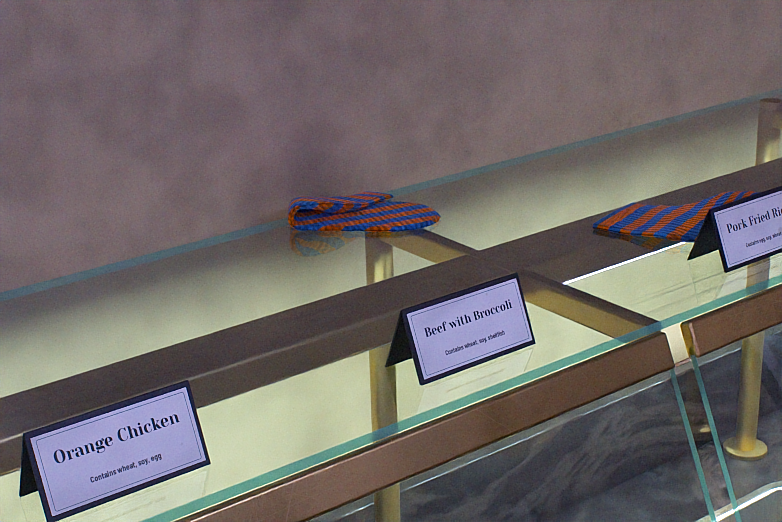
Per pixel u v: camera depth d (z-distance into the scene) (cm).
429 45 133.1
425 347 90.4
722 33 160.0
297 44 123.5
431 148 136.8
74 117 111.9
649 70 153.9
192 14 116.1
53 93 110.2
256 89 122.1
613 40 148.9
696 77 159.3
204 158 120.7
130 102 114.7
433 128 136.3
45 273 114.1
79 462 76.3
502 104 141.2
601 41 147.8
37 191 111.6
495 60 139.0
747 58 164.2
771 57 167.0
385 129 132.5
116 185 116.0
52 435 75.6
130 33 113.0
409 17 130.6
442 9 132.9
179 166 119.3
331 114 128.0
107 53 112.2
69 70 110.5
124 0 111.8
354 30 127.0
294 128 125.8
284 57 123.0
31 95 109.1
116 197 116.3
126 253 118.4
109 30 111.7
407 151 135.0
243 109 121.8
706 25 157.9
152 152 117.3
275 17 121.3
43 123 110.4
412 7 130.5
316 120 127.1
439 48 134.0
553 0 141.8
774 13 165.1
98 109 113.0
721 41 160.3
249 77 121.3
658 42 153.5
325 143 128.5
